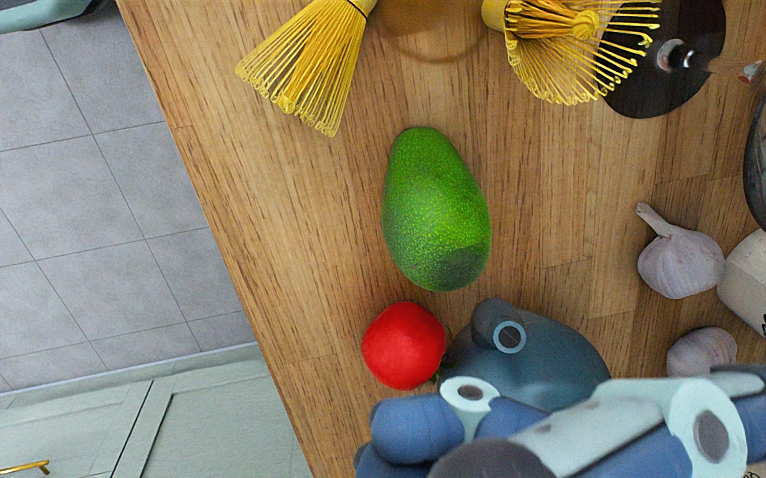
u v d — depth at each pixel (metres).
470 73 0.276
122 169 1.173
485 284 0.356
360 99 0.275
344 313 0.352
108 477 1.067
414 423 0.083
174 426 1.177
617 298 0.381
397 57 0.266
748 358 0.442
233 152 0.281
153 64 0.252
